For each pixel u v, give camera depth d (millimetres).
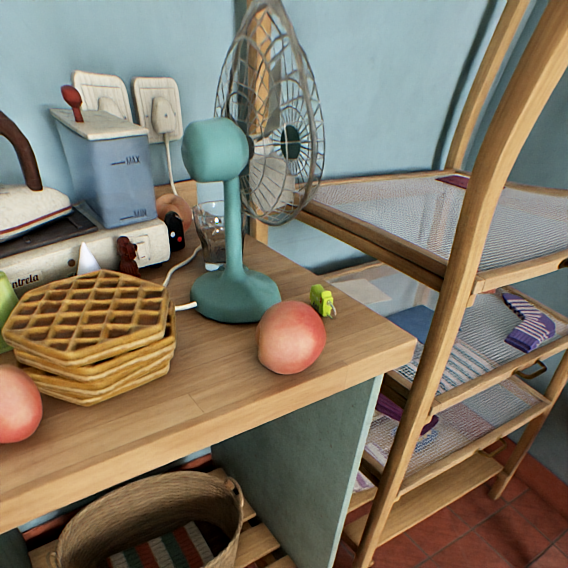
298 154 504
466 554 1386
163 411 467
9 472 408
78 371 432
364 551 1139
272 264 712
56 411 466
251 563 1364
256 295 584
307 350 461
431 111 1079
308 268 1227
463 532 1444
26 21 663
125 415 462
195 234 805
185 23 735
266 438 1047
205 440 474
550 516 1484
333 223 799
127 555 1202
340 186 959
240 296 579
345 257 1271
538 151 1110
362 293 1070
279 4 406
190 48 750
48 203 611
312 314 464
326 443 817
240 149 451
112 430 447
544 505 1516
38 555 1245
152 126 761
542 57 436
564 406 1322
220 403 476
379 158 1088
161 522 1300
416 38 963
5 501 386
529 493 1553
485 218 523
